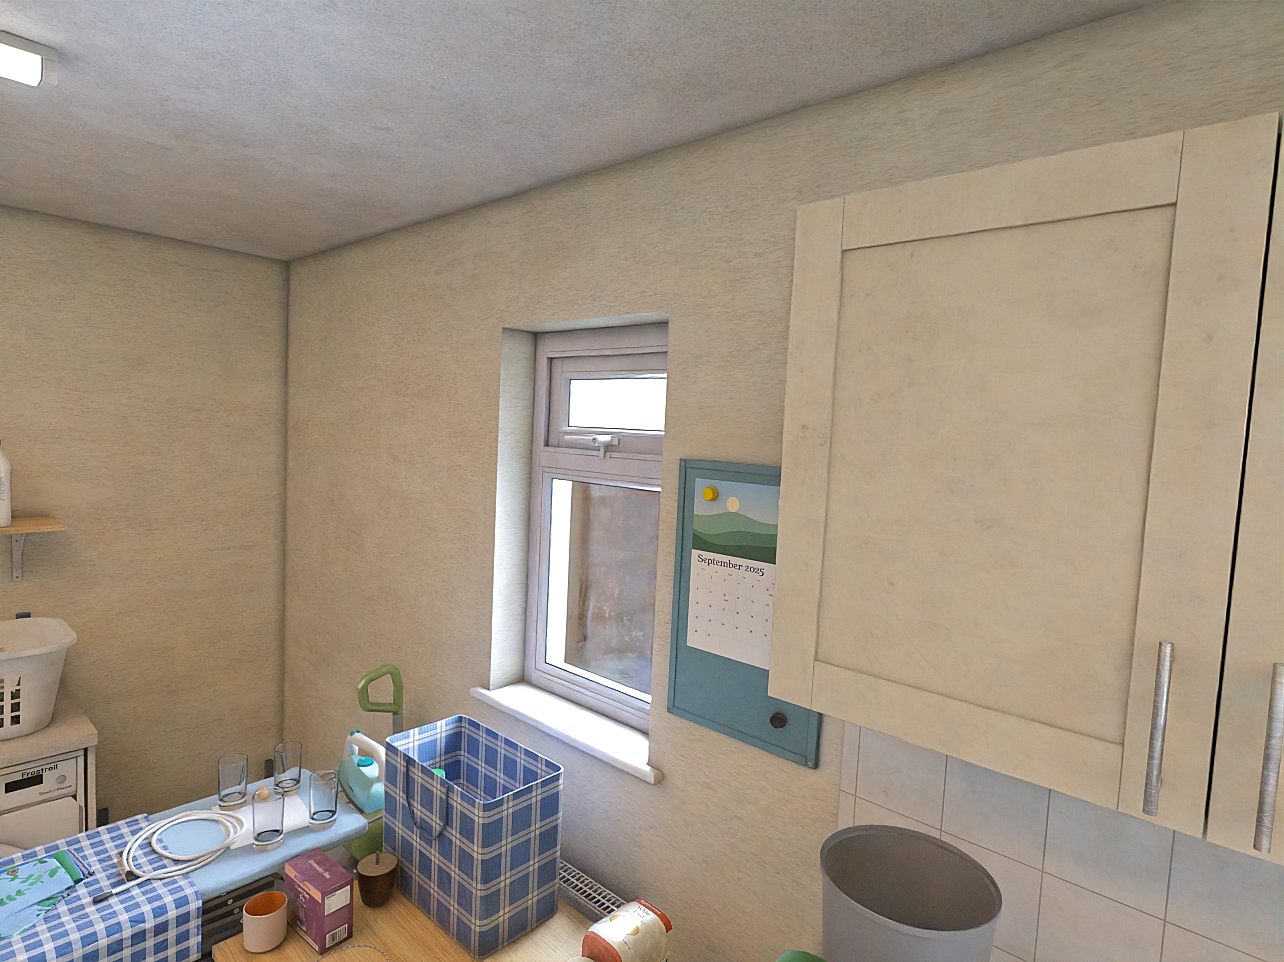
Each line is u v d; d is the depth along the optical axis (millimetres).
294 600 2918
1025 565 805
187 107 1447
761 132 1385
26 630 2199
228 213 2217
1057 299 778
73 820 2037
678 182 1526
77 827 2045
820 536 967
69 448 2420
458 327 2090
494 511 1991
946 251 855
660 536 1581
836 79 1211
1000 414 819
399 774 1604
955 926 1053
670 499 1559
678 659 1538
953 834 1160
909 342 887
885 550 914
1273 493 657
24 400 2324
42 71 1227
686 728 1543
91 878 1433
